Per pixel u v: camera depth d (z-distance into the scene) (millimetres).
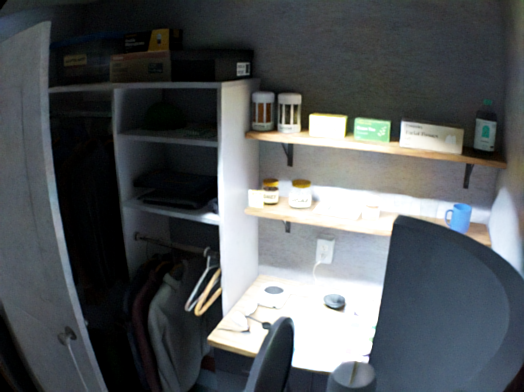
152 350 1797
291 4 1534
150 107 1666
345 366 391
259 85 1692
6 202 1196
